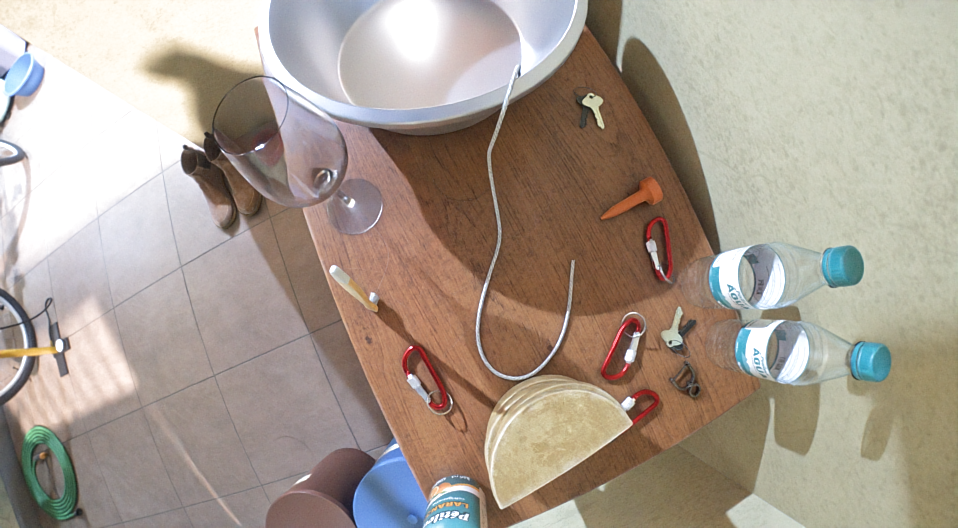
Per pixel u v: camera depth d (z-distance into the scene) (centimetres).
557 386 32.6
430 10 45.1
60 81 131.1
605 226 41.9
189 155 110.5
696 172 43.0
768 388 42.5
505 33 44.6
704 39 31.3
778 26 22.8
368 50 44.3
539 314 40.8
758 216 35.3
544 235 41.8
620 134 43.3
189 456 111.1
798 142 26.4
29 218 121.9
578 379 40.0
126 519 106.5
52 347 110.4
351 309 40.8
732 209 39.1
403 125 30.2
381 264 41.4
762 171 32.2
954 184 14.4
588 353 40.3
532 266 41.4
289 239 120.7
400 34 44.6
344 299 40.9
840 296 27.2
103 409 112.2
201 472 110.4
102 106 128.4
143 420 112.2
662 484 70.4
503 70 43.9
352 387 115.2
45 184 124.0
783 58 23.9
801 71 22.9
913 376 20.6
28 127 128.2
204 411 113.3
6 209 122.6
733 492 55.9
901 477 22.5
